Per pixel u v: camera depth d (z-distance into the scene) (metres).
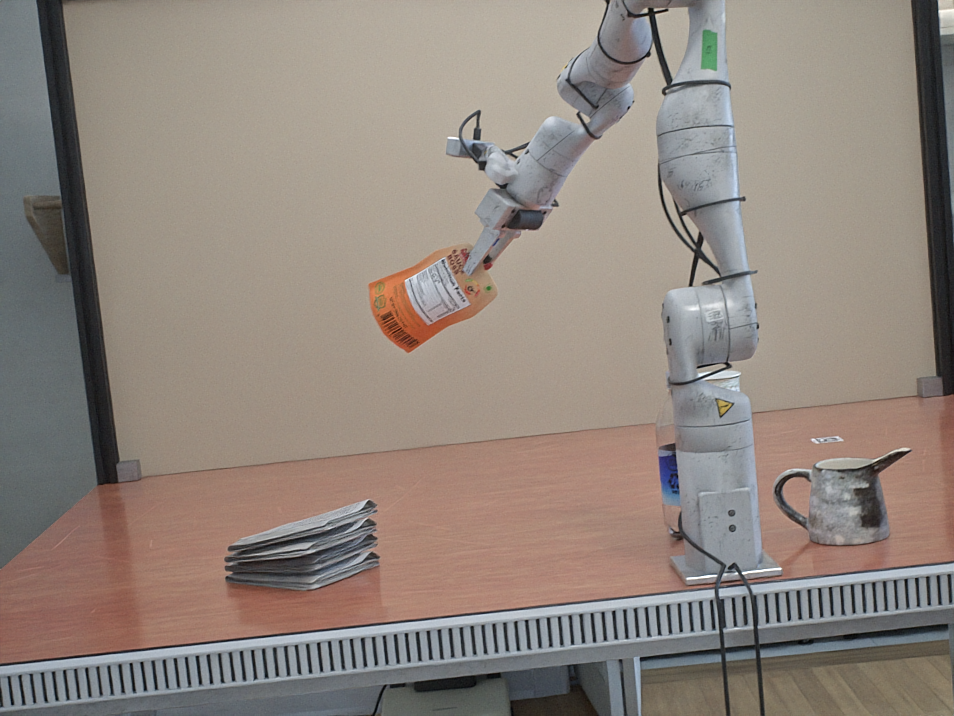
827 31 3.000
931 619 1.824
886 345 3.068
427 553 2.120
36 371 3.750
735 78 3.002
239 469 3.013
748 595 1.771
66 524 2.612
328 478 2.807
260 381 3.028
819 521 1.947
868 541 1.926
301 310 3.017
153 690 1.757
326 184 2.994
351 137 2.986
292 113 2.977
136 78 2.959
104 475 2.999
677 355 1.804
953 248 3.012
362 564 2.058
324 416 3.040
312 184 2.993
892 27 3.004
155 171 2.979
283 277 3.009
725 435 1.806
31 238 3.715
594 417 3.061
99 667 1.755
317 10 2.959
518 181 2.160
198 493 2.787
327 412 3.039
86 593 2.087
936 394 3.043
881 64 3.010
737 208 1.810
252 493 2.731
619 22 1.900
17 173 3.699
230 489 2.795
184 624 1.870
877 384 3.075
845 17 2.998
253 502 2.642
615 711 3.416
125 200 2.982
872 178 3.033
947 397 3.019
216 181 2.985
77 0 2.940
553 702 3.772
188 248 2.996
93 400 2.980
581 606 1.783
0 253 3.719
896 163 3.031
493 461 2.810
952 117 4.655
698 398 1.800
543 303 3.033
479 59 2.980
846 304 3.056
